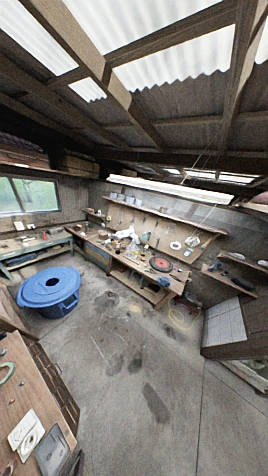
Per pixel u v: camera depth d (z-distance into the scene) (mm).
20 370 656
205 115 772
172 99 704
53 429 524
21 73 688
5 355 697
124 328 1487
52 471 451
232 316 1333
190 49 444
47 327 1358
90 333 1378
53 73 707
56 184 1794
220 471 807
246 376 1199
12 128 1249
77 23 418
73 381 1042
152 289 1936
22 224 1725
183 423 949
